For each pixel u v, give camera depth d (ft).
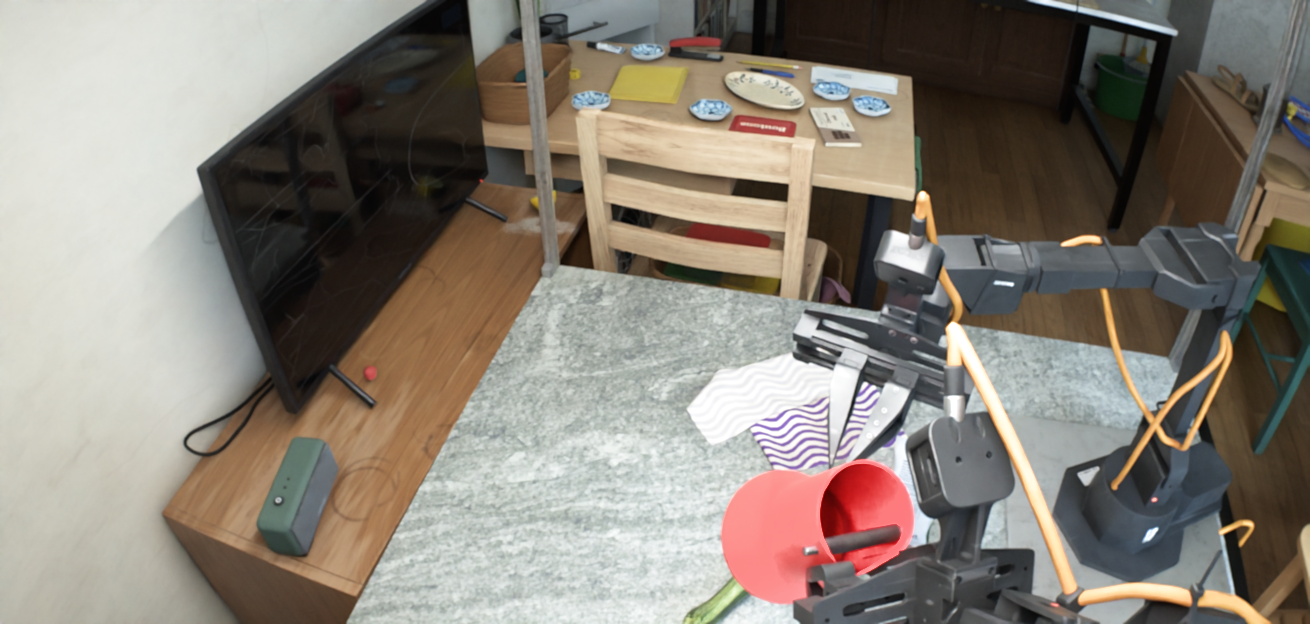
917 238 1.784
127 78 2.868
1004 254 2.204
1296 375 5.561
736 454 3.483
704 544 3.116
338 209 3.823
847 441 3.516
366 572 3.220
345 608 3.261
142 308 3.228
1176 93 7.471
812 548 1.518
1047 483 3.228
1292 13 2.523
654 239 4.927
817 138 5.673
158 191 3.219
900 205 9.514
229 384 3.952
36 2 2.245
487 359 4.291
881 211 5.425
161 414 3.429
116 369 3.093
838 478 1.729
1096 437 3.416
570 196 5.572
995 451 1.228
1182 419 2.539
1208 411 6.624
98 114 2.747
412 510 3.241
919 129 11.159
